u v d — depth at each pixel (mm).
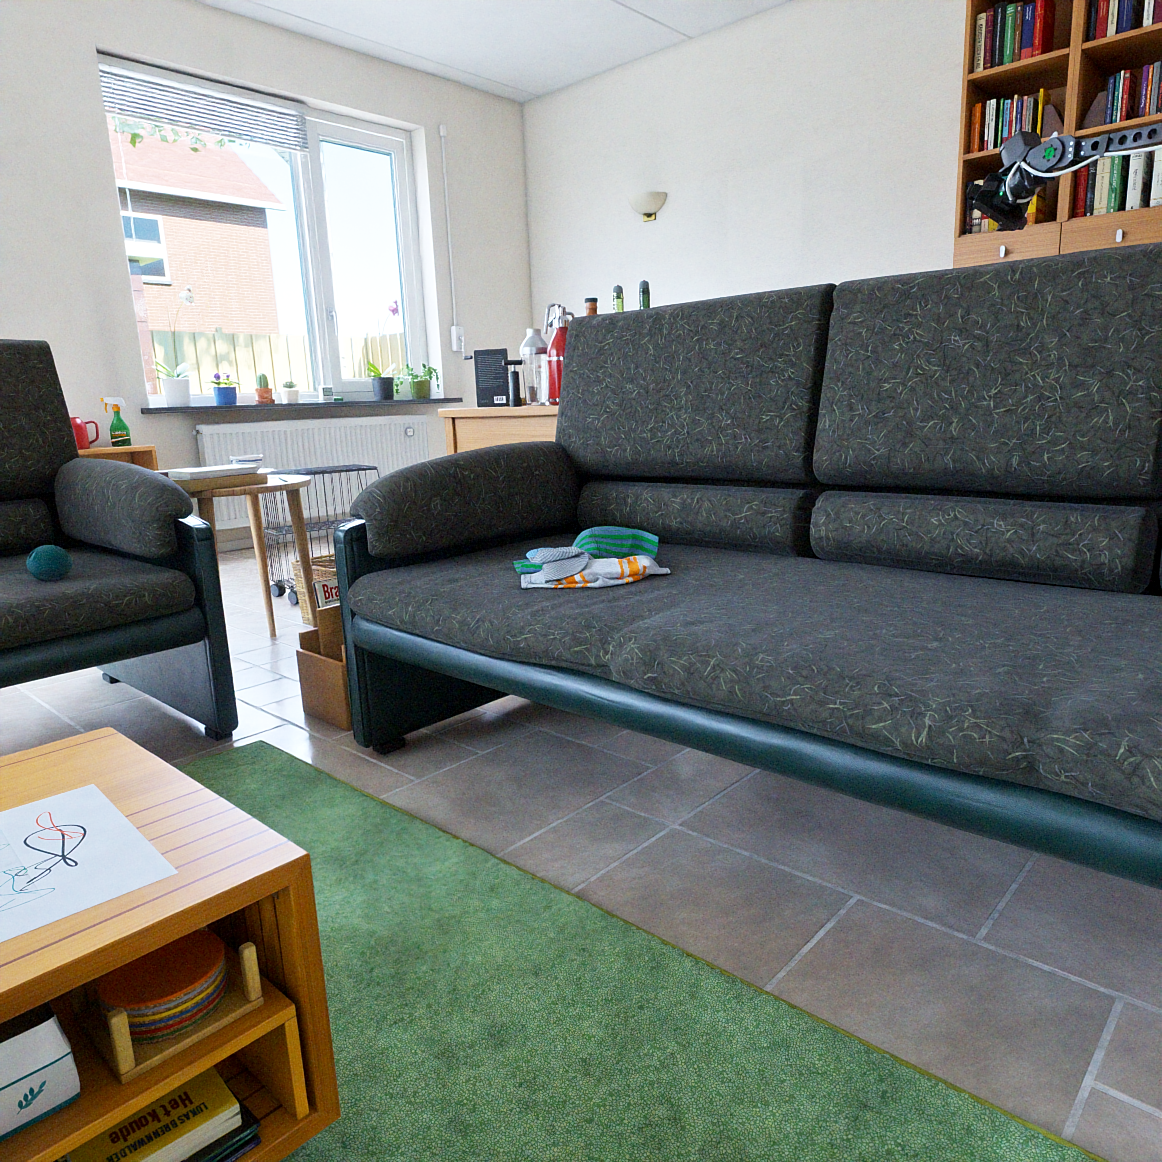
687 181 4831
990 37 3364
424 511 1656
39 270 3671
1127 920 1136
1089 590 1293
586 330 1940
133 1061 665
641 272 5162
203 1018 715
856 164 4177
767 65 4388
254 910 785
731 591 1378
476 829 1444
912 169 4006
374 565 1686
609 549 1593
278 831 1431
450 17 4279
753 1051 915
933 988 1022
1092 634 1067
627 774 1632
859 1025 967
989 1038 941
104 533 1838
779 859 1316
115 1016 652
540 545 1875
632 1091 871
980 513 1352
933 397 1393
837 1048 921
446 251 5244
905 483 1476
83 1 3675
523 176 5633
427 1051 936
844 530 1503
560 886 1265
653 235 5054
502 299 5624
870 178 4144
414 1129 837
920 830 1386
